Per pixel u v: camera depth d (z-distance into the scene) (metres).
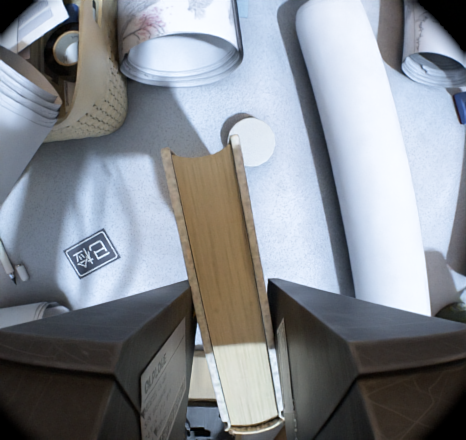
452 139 0.293
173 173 0.094
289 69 0.276
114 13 0.202
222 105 0.279
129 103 0.274
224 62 0.248
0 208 0.283
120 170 0.284
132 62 0.234
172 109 0.277
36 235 0.289
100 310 0.058
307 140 0.287
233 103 0.279
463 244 0.313
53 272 0.296
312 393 0.052
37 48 0.222
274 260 0.305
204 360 0.303
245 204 0.097
